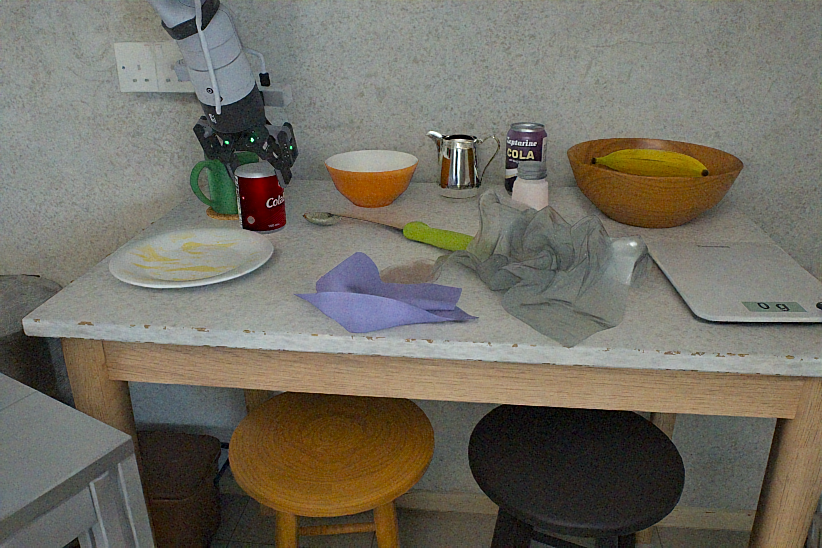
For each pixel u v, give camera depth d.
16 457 0.485
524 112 1.180
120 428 0.825
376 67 1.180
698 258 0.837
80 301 0.778
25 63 1.248
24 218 1.372
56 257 1.398
